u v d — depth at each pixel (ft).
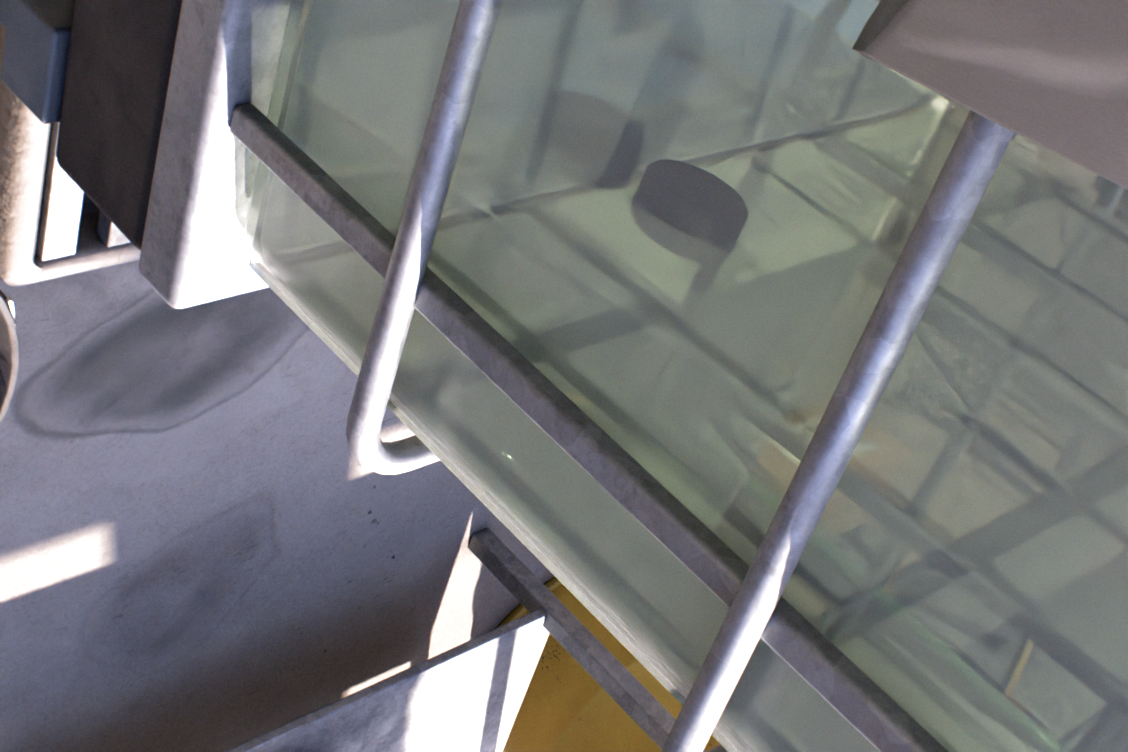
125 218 2.997
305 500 7.172
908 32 0.224
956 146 1.740
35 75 3.071
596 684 8.853
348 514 7.463
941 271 1.811
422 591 8.344
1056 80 0.212
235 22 2.618
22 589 6.291
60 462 5.998
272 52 2.706
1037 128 0.253
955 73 0.238
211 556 6.967
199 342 6.098
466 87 2.274
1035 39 0.194
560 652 8.990
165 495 6.514
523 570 8.212
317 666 8.109
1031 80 0.219
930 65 0.241
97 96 2.965
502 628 7.897
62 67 3.046
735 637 2.138
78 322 5.632
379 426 2.641
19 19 3.064
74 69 3.000
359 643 8.244
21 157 4.771
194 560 6.904
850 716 2.080
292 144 2.672
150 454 6.302
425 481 7.724
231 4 2.598
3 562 6.126
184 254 2.869
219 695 7.678
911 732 2.033
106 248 5.202
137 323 5.812
